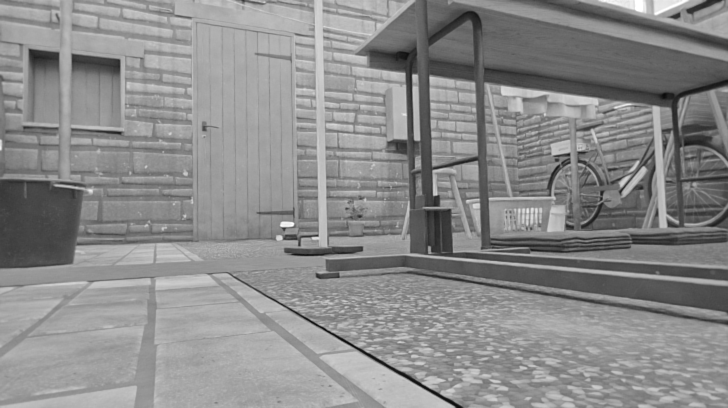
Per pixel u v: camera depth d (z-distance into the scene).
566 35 1.519
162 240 3.964
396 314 0.499
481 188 1.235
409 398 0.257
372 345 0.372
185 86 4.117
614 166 4.459
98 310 0.580
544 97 2.968
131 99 3.924
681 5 3.840
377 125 4.896
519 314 0.482
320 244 1.693
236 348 0.376
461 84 5.380
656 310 0.485
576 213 3.573
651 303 0.527
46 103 3.835
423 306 0.544
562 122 5.036
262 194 4.338
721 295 0.410
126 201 3.867
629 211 4.321
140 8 4.001
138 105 3.948
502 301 0.565
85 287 0.848
